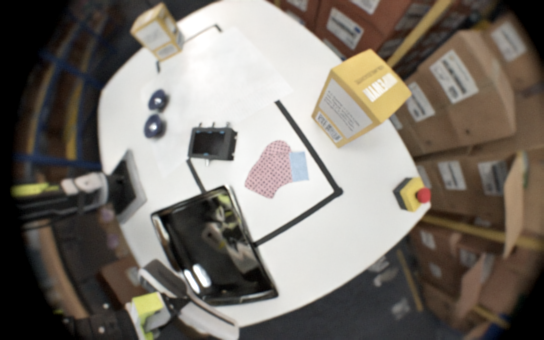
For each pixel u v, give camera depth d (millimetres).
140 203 289
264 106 335
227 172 320
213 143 298
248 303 272
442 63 237
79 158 492
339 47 566
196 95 336
